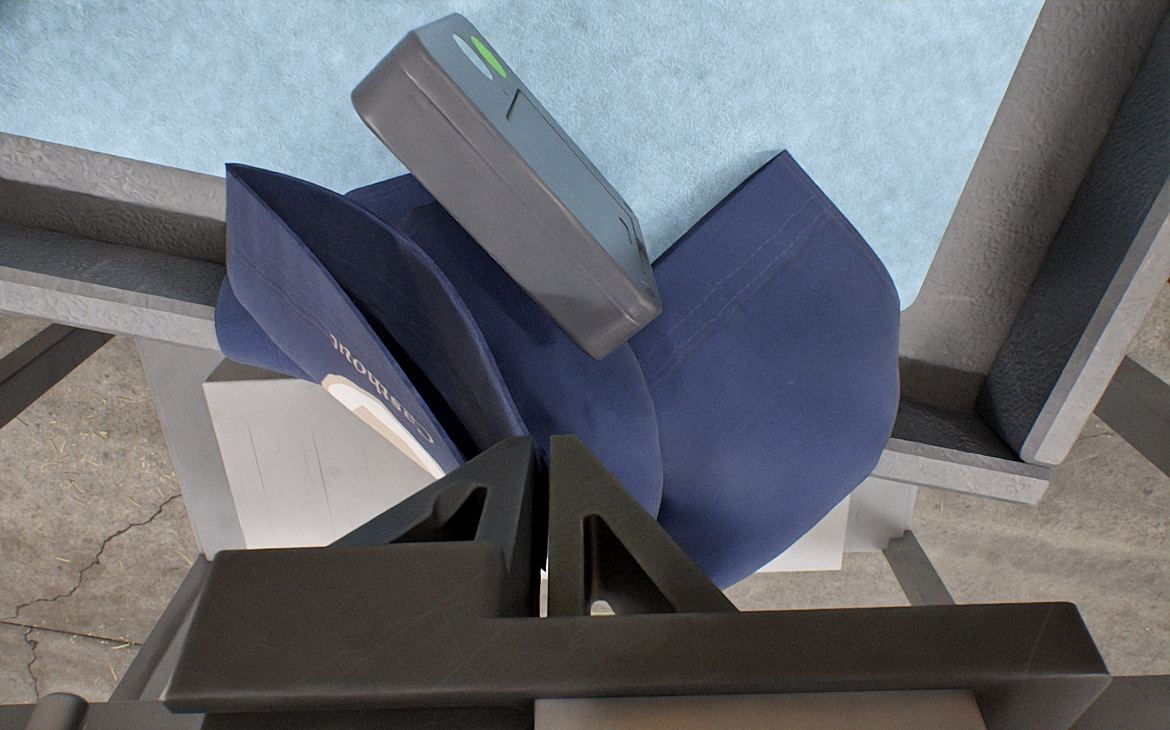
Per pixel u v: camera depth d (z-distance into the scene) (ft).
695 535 0.799
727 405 0.730
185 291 0.736
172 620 3.093
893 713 0.239
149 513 4.193
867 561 4.248
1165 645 4.464
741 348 0.731
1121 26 0.706
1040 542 4.176
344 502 2.858
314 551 0.285
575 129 0.738
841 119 0.731
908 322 0.829
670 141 0.742
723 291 0.737
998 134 0.747
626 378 0.695
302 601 0.271
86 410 3.931
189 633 0.267
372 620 0.264
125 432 3.982
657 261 0.753
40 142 0.765
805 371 0.730
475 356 0.522
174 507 4.173
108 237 0.805
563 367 0.692
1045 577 4.274
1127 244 0.686
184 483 3.235
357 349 0.558
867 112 0.728
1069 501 4.063
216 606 0.272
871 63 0.710
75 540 4.277
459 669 0.250
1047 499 4.060
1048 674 0.235
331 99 0.731
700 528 0.801
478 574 0.273
